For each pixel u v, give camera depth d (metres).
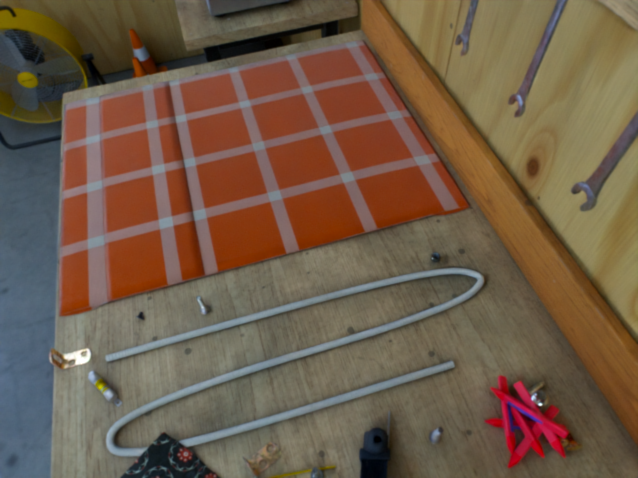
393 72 1.042
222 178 0.886
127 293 0.755
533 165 0.689
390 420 0.627
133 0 2.366
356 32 1.163
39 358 1.671
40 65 2.137
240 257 0.785
